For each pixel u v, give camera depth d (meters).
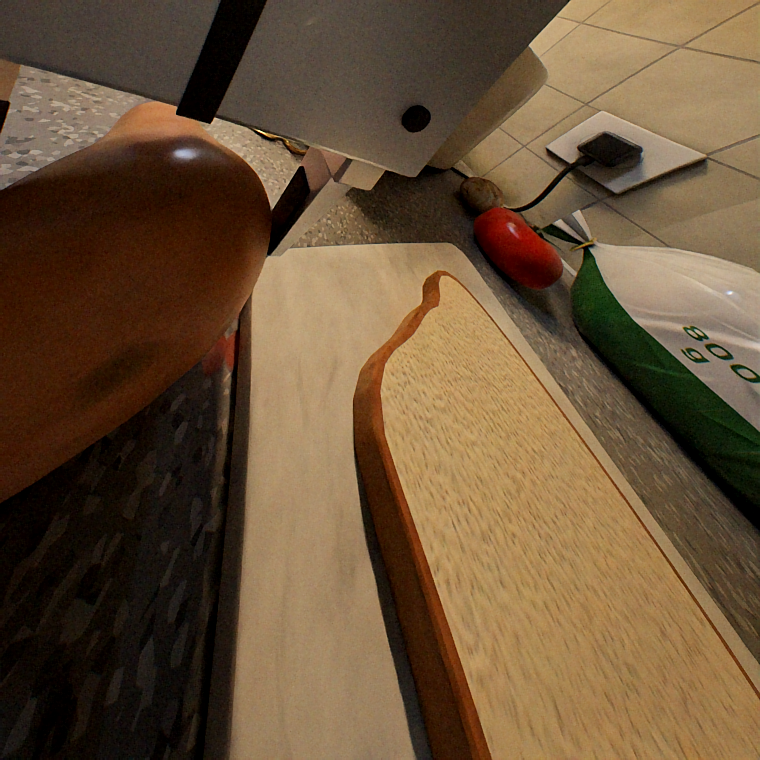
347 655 0.074
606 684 0.090
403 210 0.236
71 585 0.068
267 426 0.083
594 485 0.126
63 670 0.065
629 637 0.100
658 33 0.377
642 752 0.088
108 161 0.060
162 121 0.100
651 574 0.117
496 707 0.075
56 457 0.056
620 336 0.236
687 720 0.098
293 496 0.079
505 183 0.443
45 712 0.063
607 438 0.184
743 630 0.157
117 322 0.051
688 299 0.221
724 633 0.137
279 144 0.202
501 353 0.143
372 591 0.080
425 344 0.118
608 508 0.123
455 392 0.112
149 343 0.056
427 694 0.076
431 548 0.081
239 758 0.063
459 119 0.055
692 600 0.121
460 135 0.305
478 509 0.093
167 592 0.072
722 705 0.107
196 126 0.109
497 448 0.108
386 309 0.133
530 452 0.116
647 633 0.104
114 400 0.058
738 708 0.109
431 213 0.265
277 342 0.097
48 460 0.055
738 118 0.327
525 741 0.076
